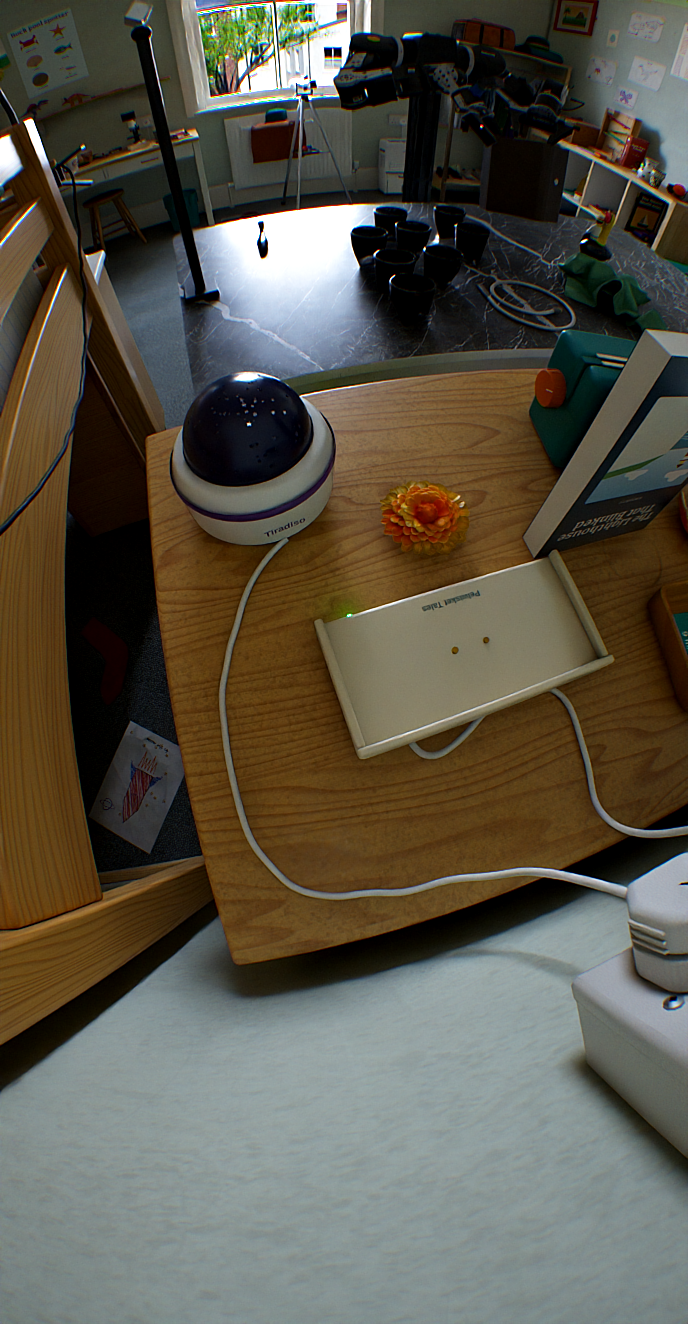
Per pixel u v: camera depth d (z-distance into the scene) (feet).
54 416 1.365
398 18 2.931
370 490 1.135
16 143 0.748
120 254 6.813
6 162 0.735
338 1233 0.177
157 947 1.351
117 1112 0.384
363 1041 0.551
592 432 0.697
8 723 0.877
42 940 0.676
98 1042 0.614
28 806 0.863
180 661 1.004
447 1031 0.519
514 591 1.005
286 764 0.933
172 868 1.729
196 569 1.074
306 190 7.468
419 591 1.046
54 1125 0.326
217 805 0.908
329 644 0.943
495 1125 0.288
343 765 0.931
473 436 1.196
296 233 2.267
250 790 0.917
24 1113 0.338
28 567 1.103
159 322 5.624
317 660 1.000
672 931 0.268
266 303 1.935
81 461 3.175
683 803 0.878
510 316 1.880
